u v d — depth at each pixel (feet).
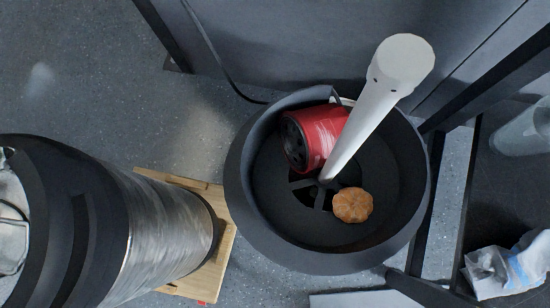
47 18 3.705
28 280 0.862
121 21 3.665
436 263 3.057
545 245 2.047
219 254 2.818
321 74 2.883
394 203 1.961
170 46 2.986
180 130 3.394
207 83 3.485
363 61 2.528
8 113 3.496
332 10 2.036
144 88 3.499
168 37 2.829
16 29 3.691
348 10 2.004
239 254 3.133
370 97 0.716
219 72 3.321
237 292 3.066
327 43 2.398
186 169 3.311
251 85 3.464
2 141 1.195
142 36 3.620
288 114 1.789
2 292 1.077
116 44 3.612
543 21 1.755
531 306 2.060
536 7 1.676
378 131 2.017
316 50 2.522
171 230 1.765
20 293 0.856
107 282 1.187
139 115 3.441
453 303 1.768
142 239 1.419
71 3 3.732
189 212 2.164
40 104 3.504
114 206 1.210
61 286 1.024
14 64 3.607
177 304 3.064
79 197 1.077
